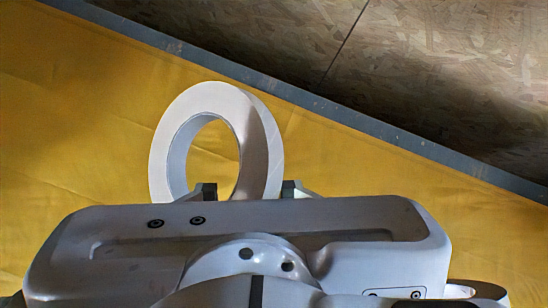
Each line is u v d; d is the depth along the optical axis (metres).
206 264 0.144
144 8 0.643
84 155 0.386
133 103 0.404
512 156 0.679
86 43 0.411
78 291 0.135
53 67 0.400
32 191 0.372
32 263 0.150
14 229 0.363
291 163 0.414
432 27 0.432
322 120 0.431
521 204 0.444
